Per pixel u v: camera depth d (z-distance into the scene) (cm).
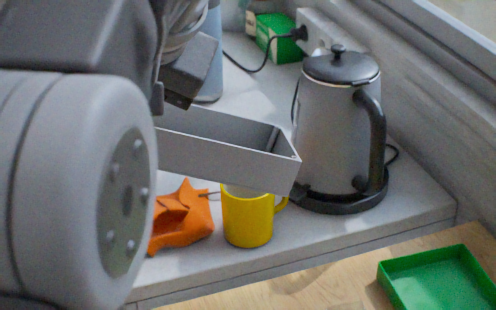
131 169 25.9
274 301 96.2
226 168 69.8
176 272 101.3
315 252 107.9
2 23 27.3
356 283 98.8
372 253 104.2
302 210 113.4
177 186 119.4
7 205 22.0
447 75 115.5
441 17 117.5
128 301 99.8
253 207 101.1
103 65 26.2
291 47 156.7
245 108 141.6
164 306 95.5
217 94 143.0
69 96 23.3
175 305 95.7
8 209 22.1
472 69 110.7
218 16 135.1
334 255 109.8
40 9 27.6
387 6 134.0
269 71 155.5
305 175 112.0
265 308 95.0
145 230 28.6
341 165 108.9
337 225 110.0
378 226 110.1
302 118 109.3
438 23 118.2
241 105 142.6
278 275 107.6
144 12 29.4
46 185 21.7
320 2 149.3
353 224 110.1
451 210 114.6
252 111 140.5
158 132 66.7
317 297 96.6
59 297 23.0
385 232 111.3
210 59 56.5
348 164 108.9
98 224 23.2
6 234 22.2
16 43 26.5
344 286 98.4
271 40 148.3
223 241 107.2
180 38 51.1
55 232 21.7
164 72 55.4
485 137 104.1
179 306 95.5
